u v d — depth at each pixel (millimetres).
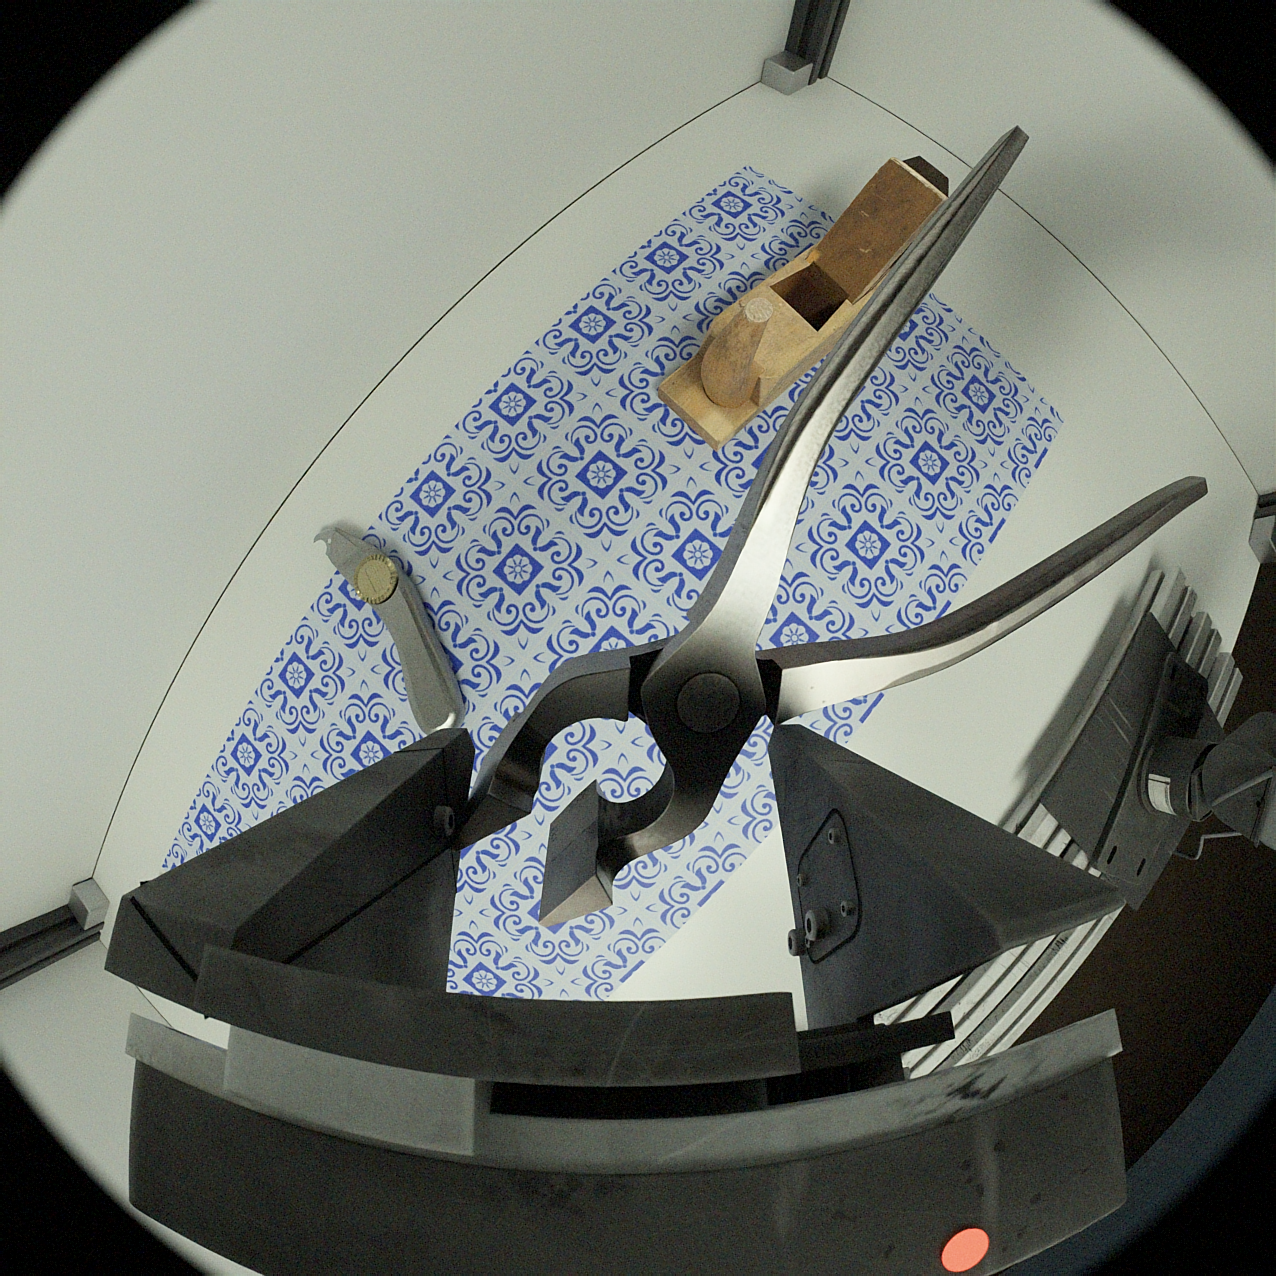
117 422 211
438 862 109
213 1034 389
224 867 55
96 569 254
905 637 137
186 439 270
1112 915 357
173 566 327
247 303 241
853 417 406
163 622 349
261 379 295
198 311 214
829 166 415
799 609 401
